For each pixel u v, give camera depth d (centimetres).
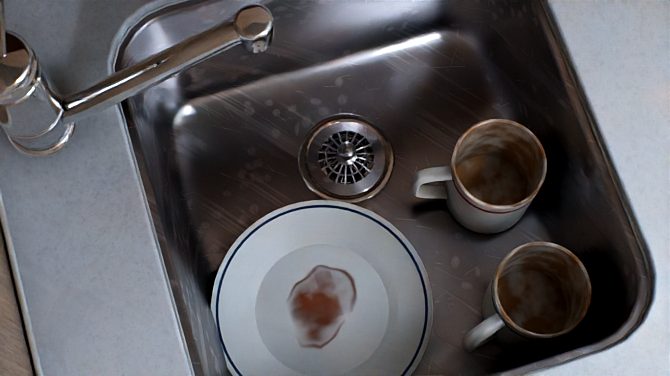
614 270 92.5
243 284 102.4
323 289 102.8
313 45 106.9
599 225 93.0
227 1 95.1
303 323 101.9
